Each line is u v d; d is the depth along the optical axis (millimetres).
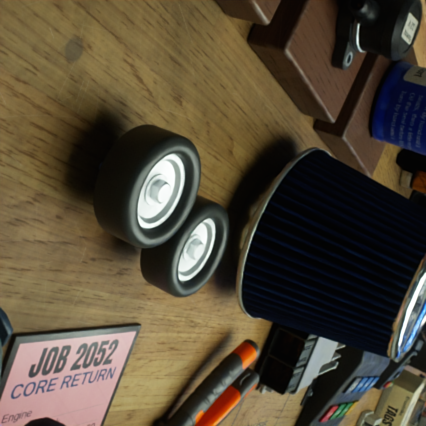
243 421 685
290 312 458
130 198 285
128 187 283
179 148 302
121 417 448
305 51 410
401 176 858
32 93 271
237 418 665
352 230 429
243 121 438
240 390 565
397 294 413
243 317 572
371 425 1348
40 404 354
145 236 305
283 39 389
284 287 446
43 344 337
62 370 360
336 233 430
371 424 1336
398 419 1479
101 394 407
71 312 353
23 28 254
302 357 633
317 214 438
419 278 408
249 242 446
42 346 337
